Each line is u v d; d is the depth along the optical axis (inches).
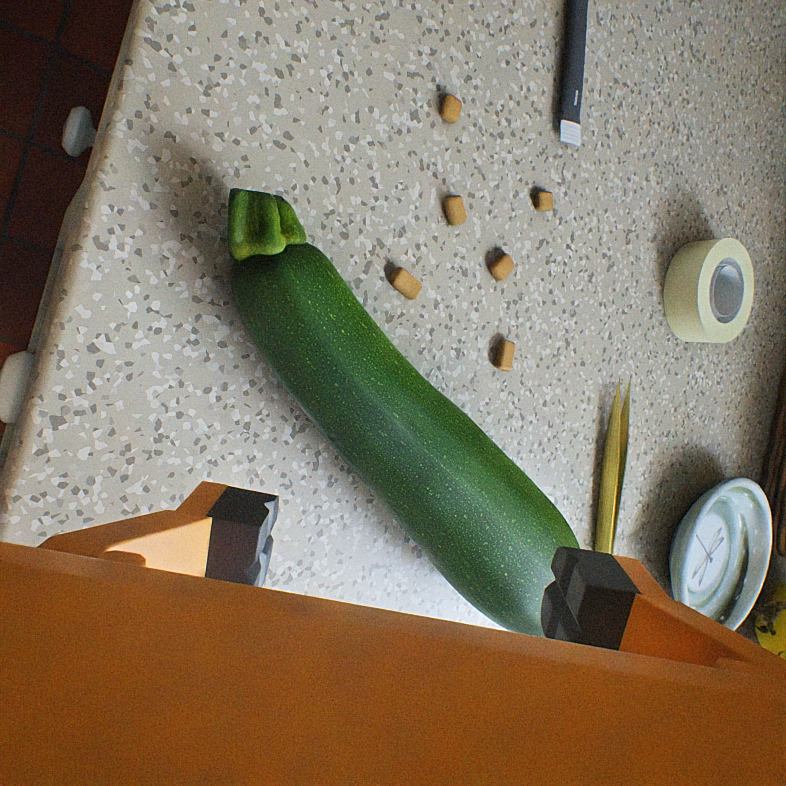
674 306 12.41
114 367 7.03
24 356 10.49
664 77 11.78
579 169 10.80
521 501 8.26
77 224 6.81
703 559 14.00
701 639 3.47
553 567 4.54
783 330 15.50
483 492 7.94
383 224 8.75
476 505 7.92
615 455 11.81
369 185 8.55
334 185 8.26
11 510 6.64
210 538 3.87
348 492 8.95
